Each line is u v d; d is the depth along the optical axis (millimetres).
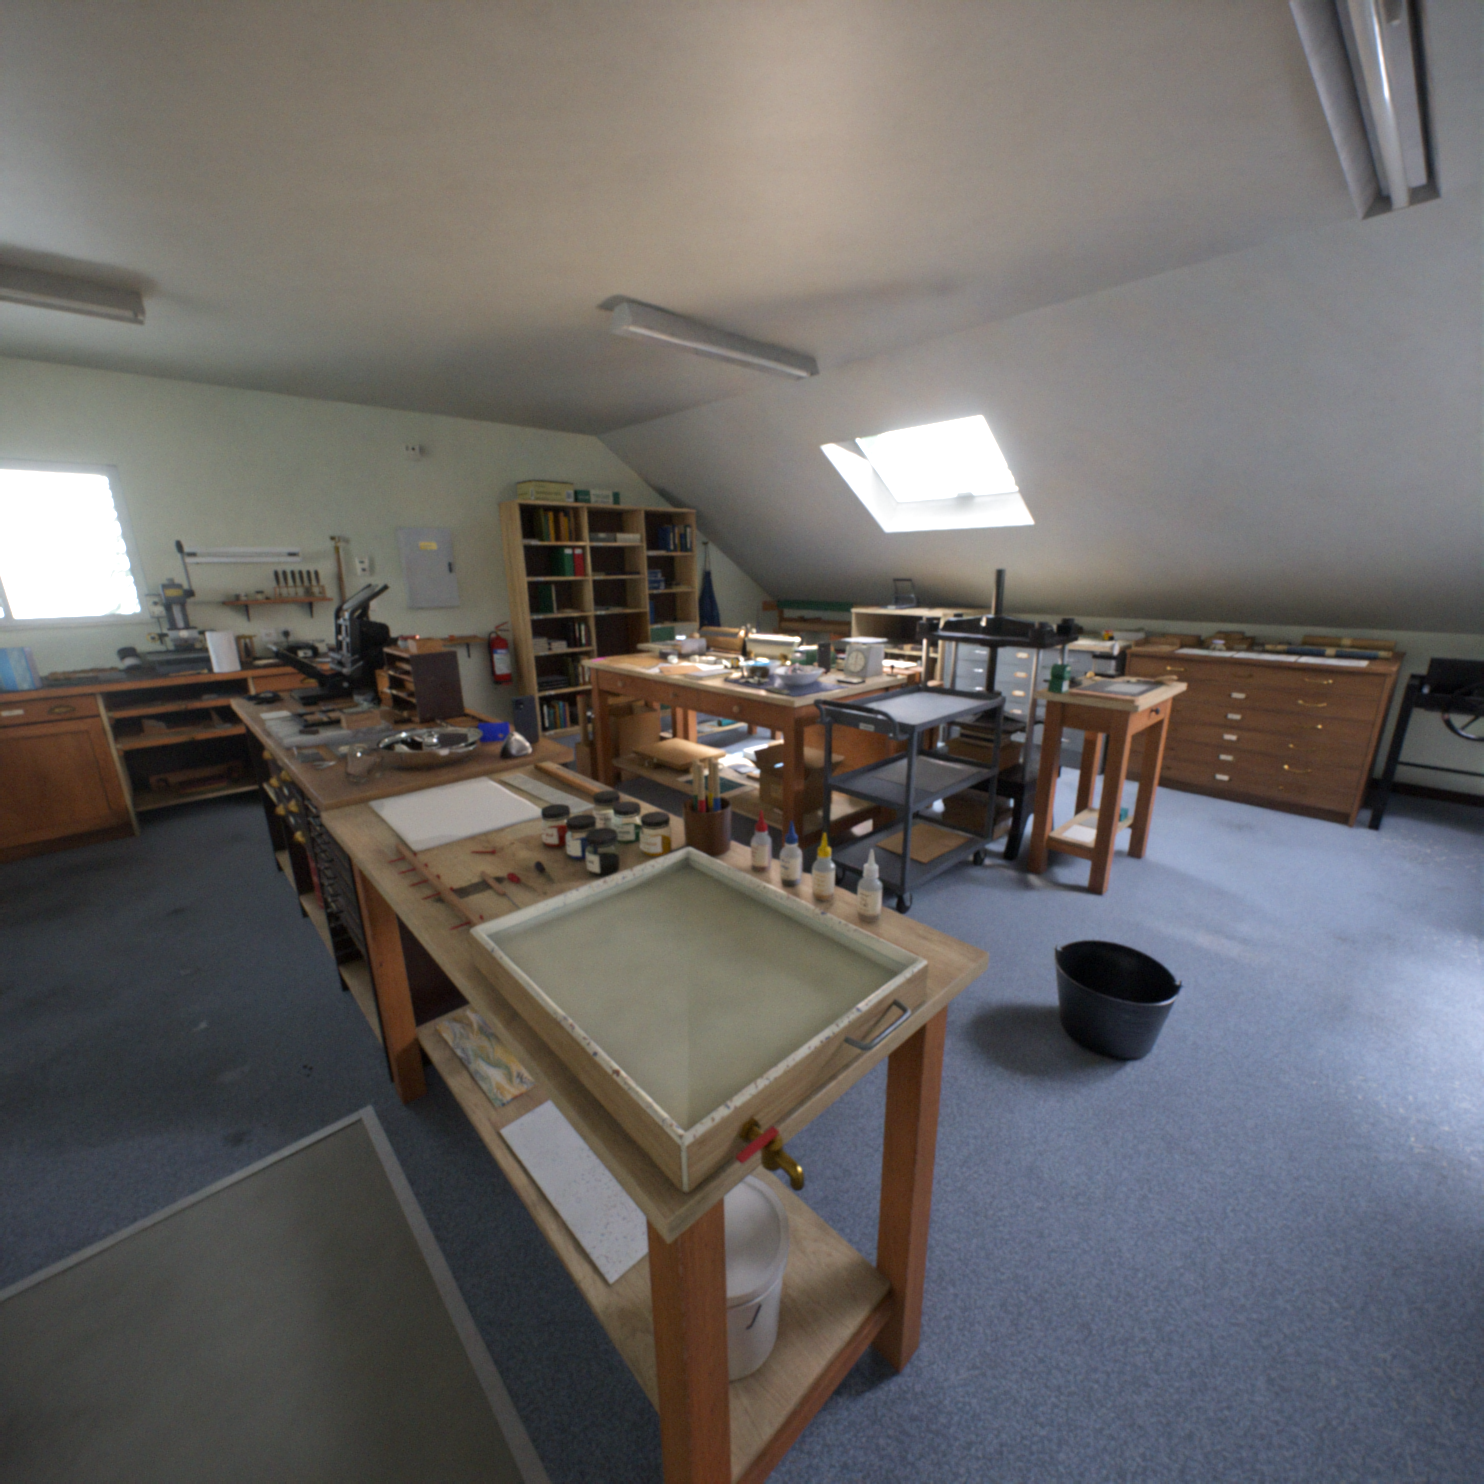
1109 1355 1220
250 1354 1241
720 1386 788
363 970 2244
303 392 4178
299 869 2748
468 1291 1344
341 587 4604
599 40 1415
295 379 3892
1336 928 2609
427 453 4848
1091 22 1386
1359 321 2486
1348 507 3274
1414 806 3862
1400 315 2413
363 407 4523
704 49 1444
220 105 1596
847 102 1617
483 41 1414
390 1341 1259
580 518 5484
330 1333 1273
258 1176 1606
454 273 2523
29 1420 1149
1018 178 1949
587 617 5714
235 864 3318
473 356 3516
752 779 3833
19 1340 1269
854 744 3759
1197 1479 1054
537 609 5647
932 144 1784
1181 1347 1231
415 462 4805
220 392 4008
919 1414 1140
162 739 3648
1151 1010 1846
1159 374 3020
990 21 1380
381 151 1781
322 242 2270
